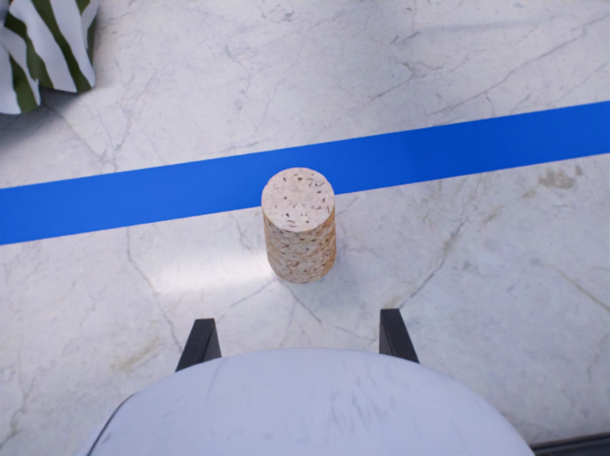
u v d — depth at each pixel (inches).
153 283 6.75
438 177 7.52
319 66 8.81
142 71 8.85
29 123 8.28
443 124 8.06
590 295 6.51
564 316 6.37
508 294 6.54
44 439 5.78
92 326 6.46
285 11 9.60
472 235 7.00
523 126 7.98
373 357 2.26
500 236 6.98
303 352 2.26
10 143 8.07
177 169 7.71
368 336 6.30
